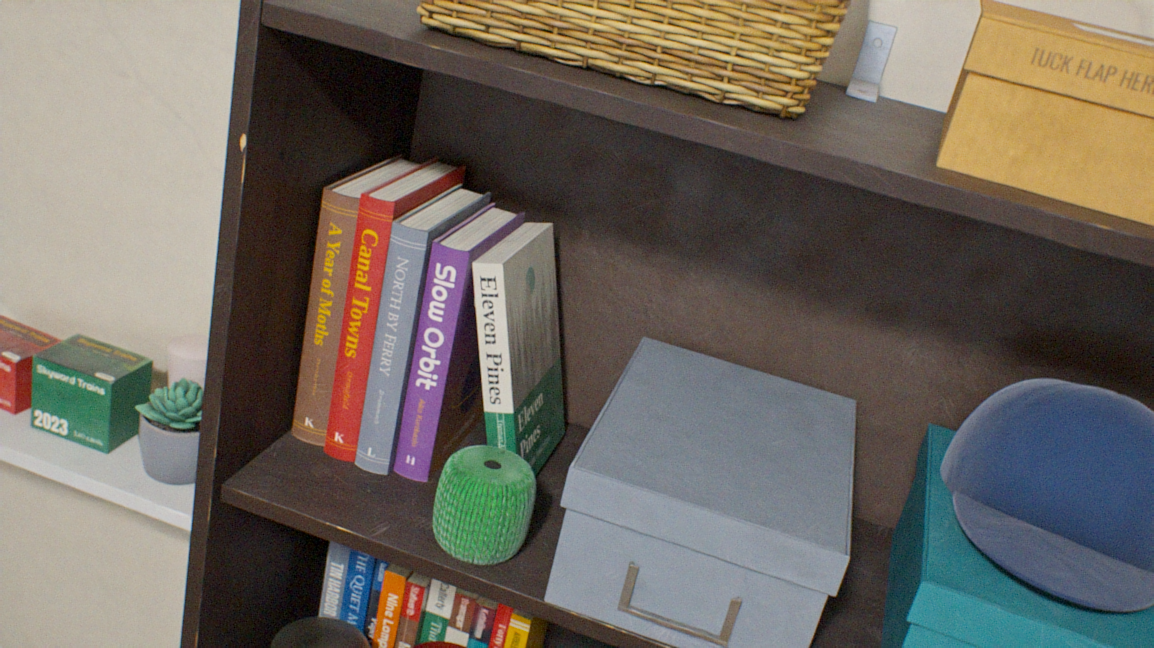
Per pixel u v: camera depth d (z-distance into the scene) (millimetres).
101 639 1437
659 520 768
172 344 1175
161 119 1165
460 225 911
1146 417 776
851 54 952
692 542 767
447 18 727
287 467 912
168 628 1397
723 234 986
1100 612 742
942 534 795
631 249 1015
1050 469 779
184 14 1119
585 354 1061
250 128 753
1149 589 759
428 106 1026
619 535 785
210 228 1191
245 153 758
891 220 941
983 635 729
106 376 1128
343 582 1084
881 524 1031
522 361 922
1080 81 634
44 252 1264
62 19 1160
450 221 894
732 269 994
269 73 756
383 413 910
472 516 820
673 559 780
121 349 1186
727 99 721
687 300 1015
